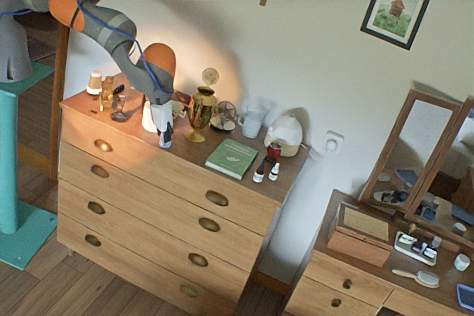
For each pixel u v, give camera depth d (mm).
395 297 1670
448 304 1600
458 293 1650
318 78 1923
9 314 1913
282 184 1724
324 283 1765
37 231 2387
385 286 1665
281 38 1909
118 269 2137
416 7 1637
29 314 1950
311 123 2023
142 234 1968
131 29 1456
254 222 1716
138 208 1910
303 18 1837
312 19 1824
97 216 2031
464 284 1726
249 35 1955
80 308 2070
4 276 2083
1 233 2293
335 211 1949
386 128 1901
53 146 2670
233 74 2063
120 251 2074
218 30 1998
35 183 2728
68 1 1404
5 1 1605
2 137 1980
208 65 2089
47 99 3616
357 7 1735
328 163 2074
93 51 2292
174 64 1482
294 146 1886
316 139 2046
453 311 1584
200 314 2057
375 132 1928
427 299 1606
